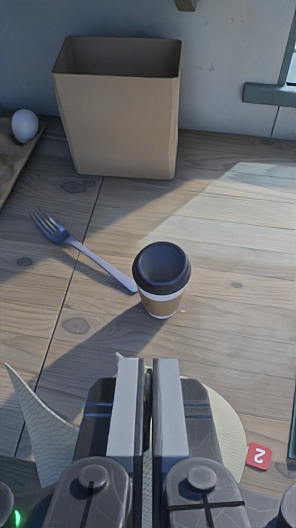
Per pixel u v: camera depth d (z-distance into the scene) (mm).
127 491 67
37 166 673
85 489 66
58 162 677
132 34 583
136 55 566
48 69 658
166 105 528
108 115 551
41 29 598
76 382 489
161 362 106
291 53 562
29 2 565
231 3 520
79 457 80
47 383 489
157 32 574
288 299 538
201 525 61
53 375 494
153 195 635
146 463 129
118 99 529
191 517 62
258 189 635
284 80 600
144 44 551
